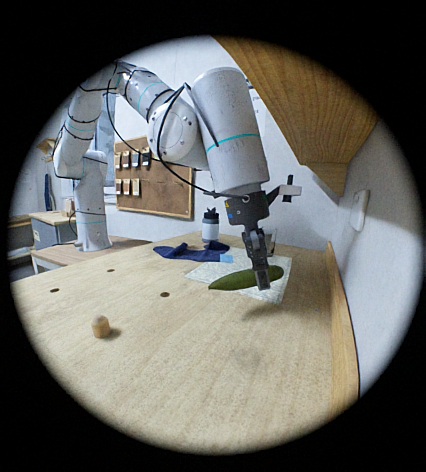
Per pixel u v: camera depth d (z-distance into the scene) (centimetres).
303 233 80.6
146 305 33.8
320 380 20.1
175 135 29.2
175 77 93.8
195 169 41.8
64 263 60.7
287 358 23.6
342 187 58.3
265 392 18.9
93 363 20.6
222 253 63.8
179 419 15.7
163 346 24.8
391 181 18.3
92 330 24.6
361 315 21.3
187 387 19.2
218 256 60.4
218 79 24.5
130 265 51.2
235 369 21.9
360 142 33.7
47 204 212.7
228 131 26.1
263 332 28.6
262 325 30.3
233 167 27.2
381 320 15.2
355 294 26.2
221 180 28.8
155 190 116.0
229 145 26.5
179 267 51.8
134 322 29.0
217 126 26.3
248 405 17.4
